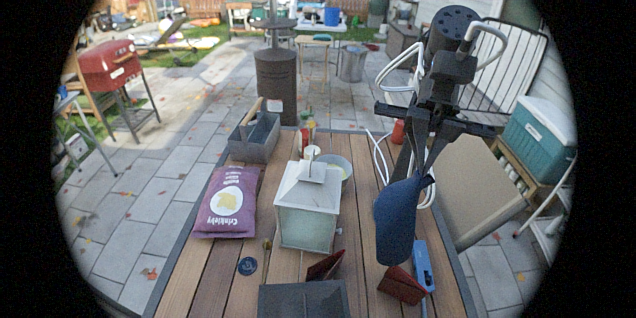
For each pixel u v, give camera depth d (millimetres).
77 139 1483
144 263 1293
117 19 7272
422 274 612
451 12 271
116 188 1735
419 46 348
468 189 786
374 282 616
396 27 4246
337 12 3144
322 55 4591
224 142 2267
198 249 668
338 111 2832
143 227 1487
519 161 1575
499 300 1173
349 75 3479
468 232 718
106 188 1726
